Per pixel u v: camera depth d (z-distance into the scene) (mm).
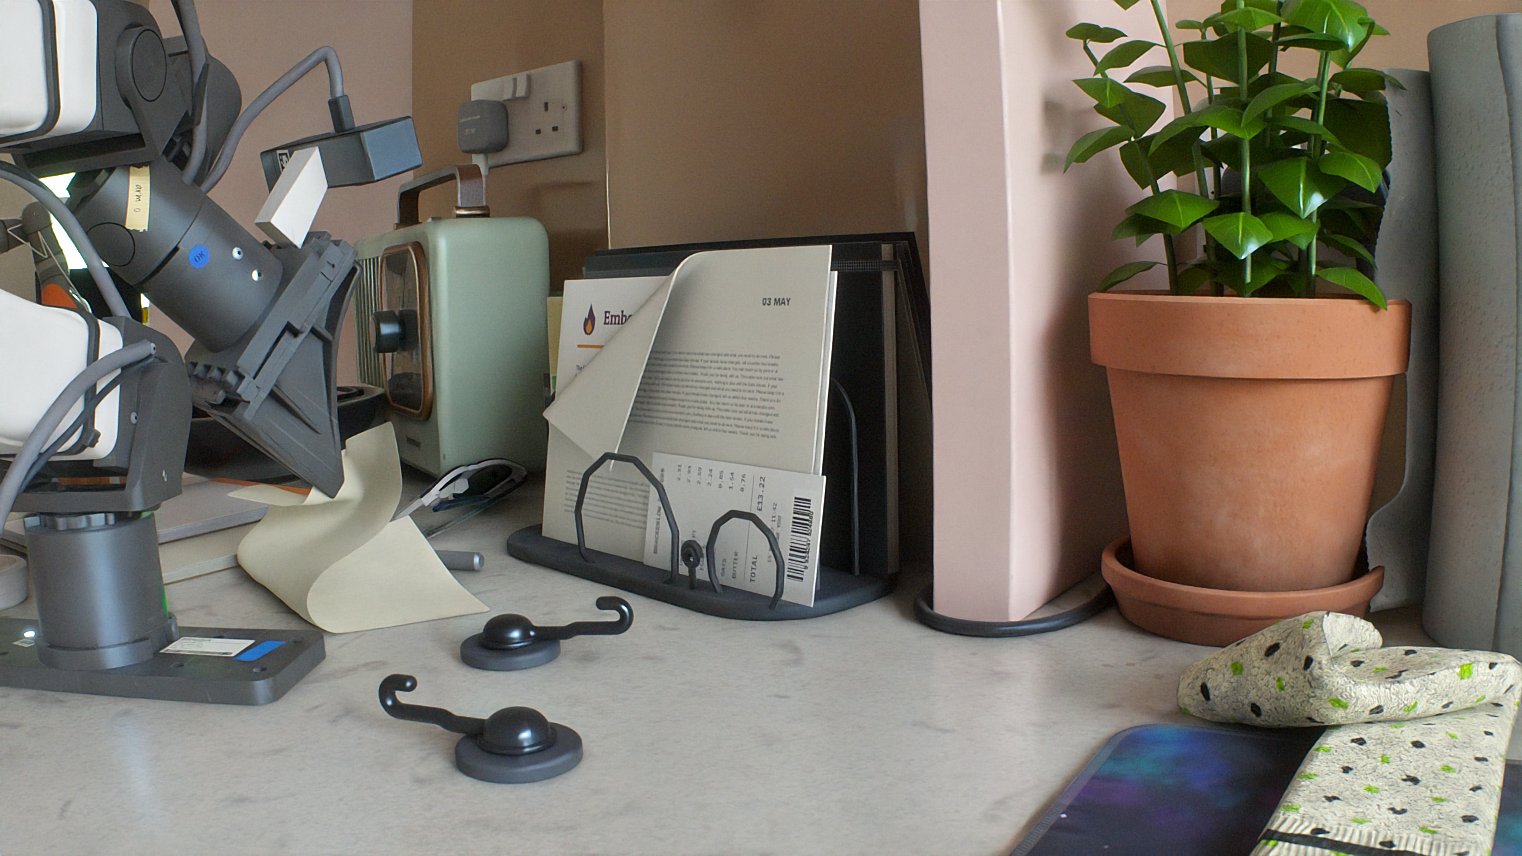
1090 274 556
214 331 511
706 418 579
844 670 460
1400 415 611
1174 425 455
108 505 427
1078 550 563
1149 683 424
